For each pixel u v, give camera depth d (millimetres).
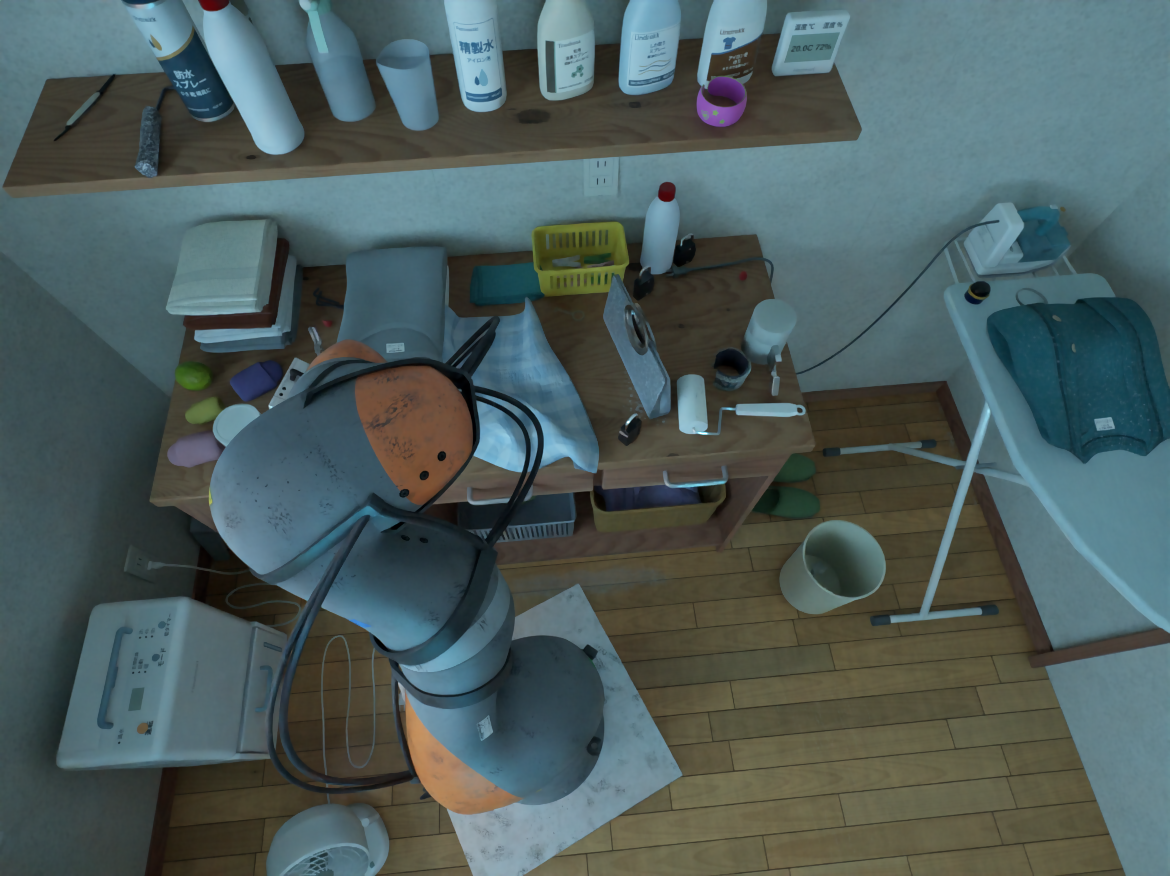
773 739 1702
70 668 1358
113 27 920
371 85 963
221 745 1410
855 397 2143
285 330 1255
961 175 1315
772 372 1219
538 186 1244
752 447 1186
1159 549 1119
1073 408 1194
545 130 918
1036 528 1765
